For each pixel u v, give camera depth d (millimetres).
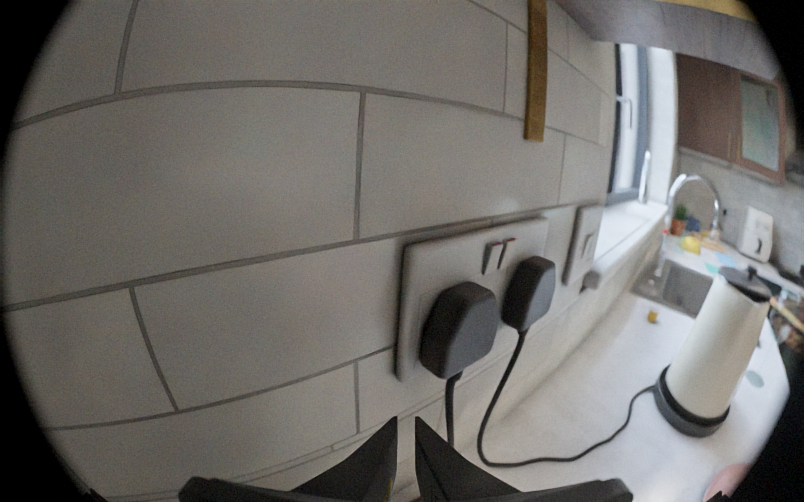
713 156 1312
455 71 155
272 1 89
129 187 78
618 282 620
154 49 68
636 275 840
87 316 71
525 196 230
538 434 330
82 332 69
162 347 97
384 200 150
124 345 84
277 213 119
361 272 153
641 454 257
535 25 183
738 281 241
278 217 120
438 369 171
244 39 89
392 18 123
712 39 124
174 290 98
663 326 551
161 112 78
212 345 112
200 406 112
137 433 89
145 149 78
